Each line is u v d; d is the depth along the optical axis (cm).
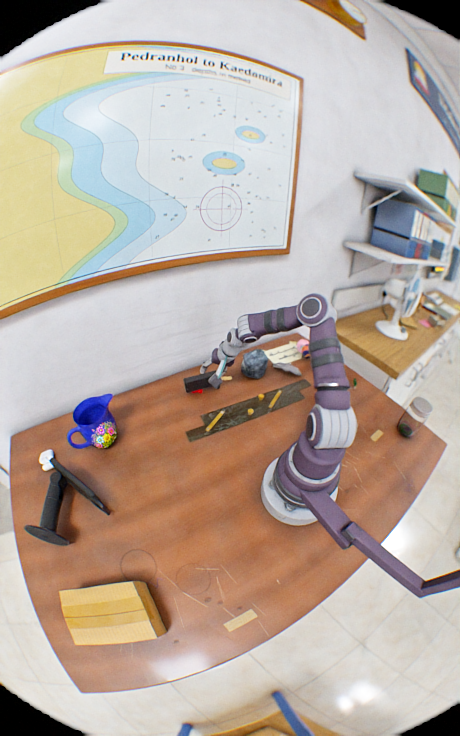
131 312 64.2
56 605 23.5
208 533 44.3
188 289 70.7
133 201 45.3
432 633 49.1
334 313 39.6
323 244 90.5
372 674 39.4
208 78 29.9
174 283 67.0
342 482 54.5
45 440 56.6
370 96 49.4
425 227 88.5
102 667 14.9
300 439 40.3
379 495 50.8
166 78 25.9
